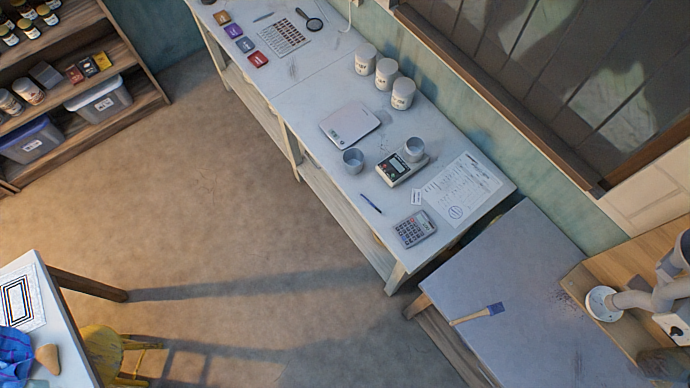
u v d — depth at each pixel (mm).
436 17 1514
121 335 2044
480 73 1405
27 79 2107
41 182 2521
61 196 2481
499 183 1562
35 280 1508
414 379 2059
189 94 2793
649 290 1186
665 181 1011
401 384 2049
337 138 1626
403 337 2142
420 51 1575
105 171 2551
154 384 2049
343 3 1853
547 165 1349
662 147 1016
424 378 2060
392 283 1939
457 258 1443
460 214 1511
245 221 2411
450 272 1423
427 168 1590
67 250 2339
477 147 1635
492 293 1392
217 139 2644
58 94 2227
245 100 2506
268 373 2072
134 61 2322
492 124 1468
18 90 2078
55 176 2538
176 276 2277
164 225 2402
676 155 946
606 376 1281
